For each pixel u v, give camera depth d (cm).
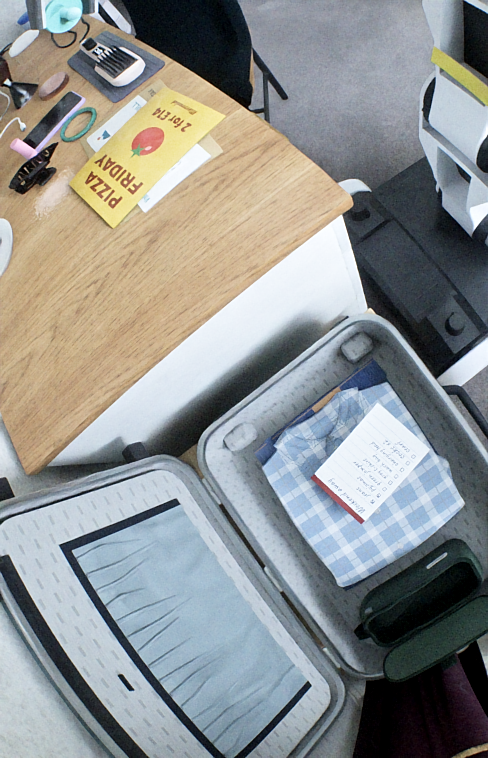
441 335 88.2
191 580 53.2
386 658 51.6
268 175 46.1
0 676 30.9
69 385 52.1
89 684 35.1
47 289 55.4
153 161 51.1
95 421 56.0
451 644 45.5
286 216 44.9
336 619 64.0
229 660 47.7
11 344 56.9
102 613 42.2
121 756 29.0
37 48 71.8
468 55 38.6
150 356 48.5
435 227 94.3
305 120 126.8
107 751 30.6
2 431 58.1
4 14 72.4
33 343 55.2
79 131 58.4
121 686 37.2
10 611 34.7
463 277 91.2
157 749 33.3
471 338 85.8
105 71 54.5
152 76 54.9
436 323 88.7
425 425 65.6
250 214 46.3
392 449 60.3
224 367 67.7
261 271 46.2
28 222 59.1
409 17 116.9
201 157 48.9
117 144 53.9
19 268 58.3
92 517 50.3
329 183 43.6
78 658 36.6
